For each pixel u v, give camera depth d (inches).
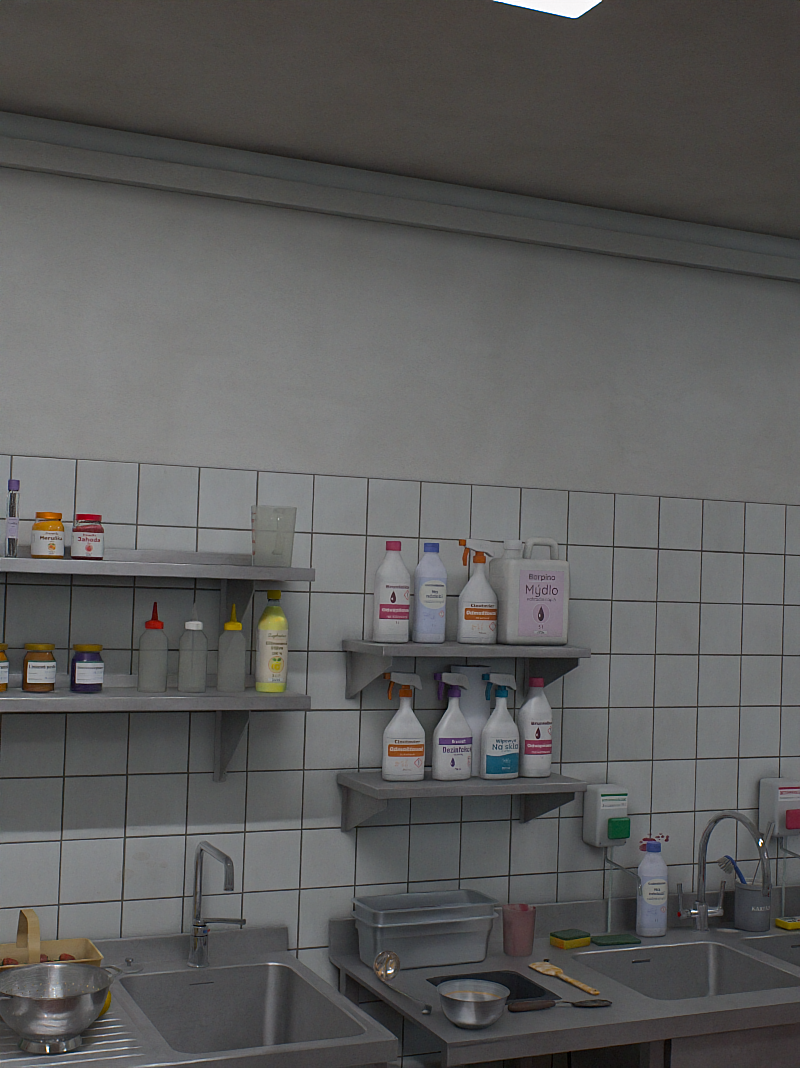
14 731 126.78
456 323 145.93
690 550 157.33
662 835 155.12
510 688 140.12
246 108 124.33
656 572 155.36
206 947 130.26
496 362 147.79
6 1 102.44
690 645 157.07
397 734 134.79
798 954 153.91
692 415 157.92
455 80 115.63
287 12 102.76
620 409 154.02
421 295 144.33
